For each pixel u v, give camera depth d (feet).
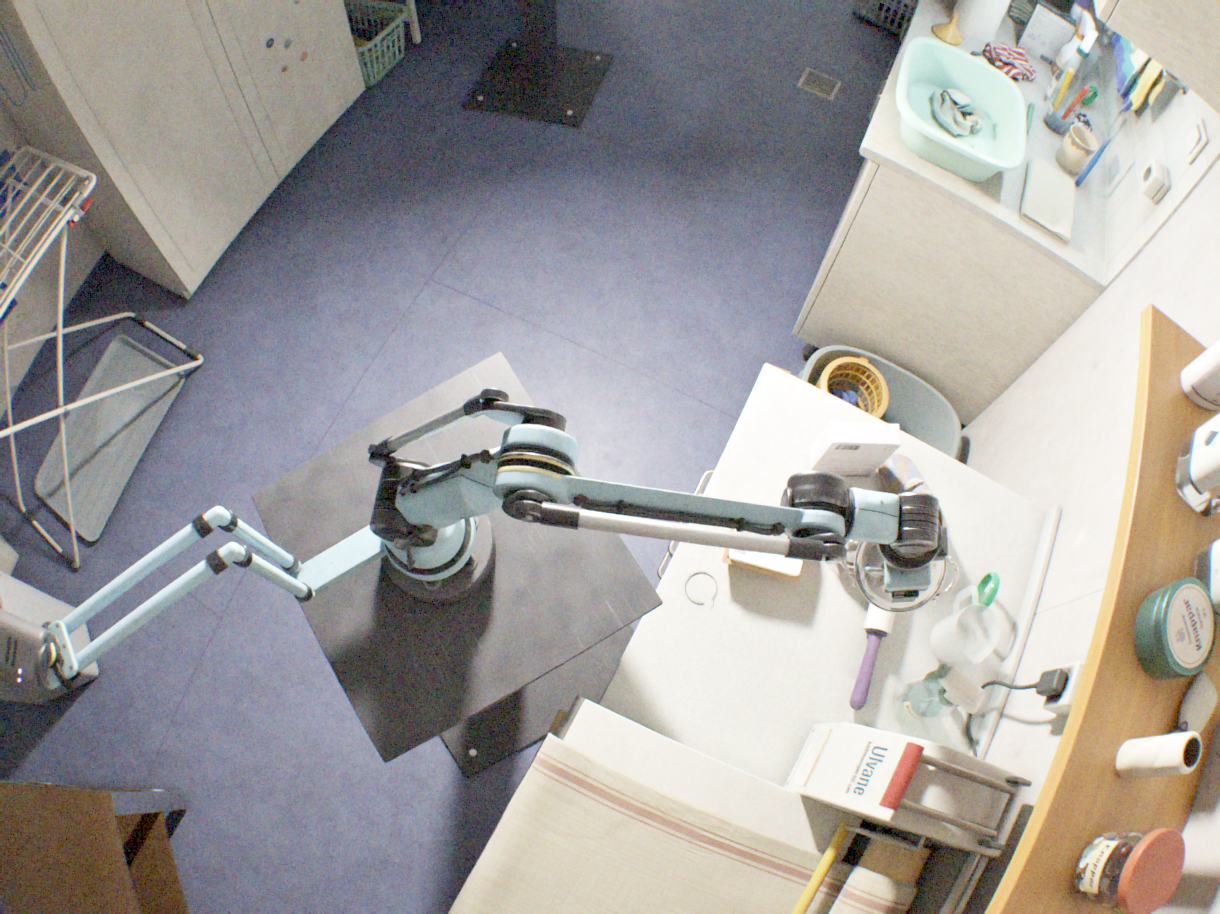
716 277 7.519
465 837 5.674
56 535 6.341
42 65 3.580
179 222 6.287
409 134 8.114
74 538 5.969
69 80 3.944
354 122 8.196
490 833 5.697
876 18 9.350
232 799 5.625
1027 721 3.172
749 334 7.310
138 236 6.142
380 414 6.911
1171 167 3.400
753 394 4.195
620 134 8.160
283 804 5.657
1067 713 2.762
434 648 3.316
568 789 3.142
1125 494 2.030
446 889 5.497
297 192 7.810
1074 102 4.372
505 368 3.787
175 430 6.791
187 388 6.949
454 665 3.294
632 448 6.876
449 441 3.649
